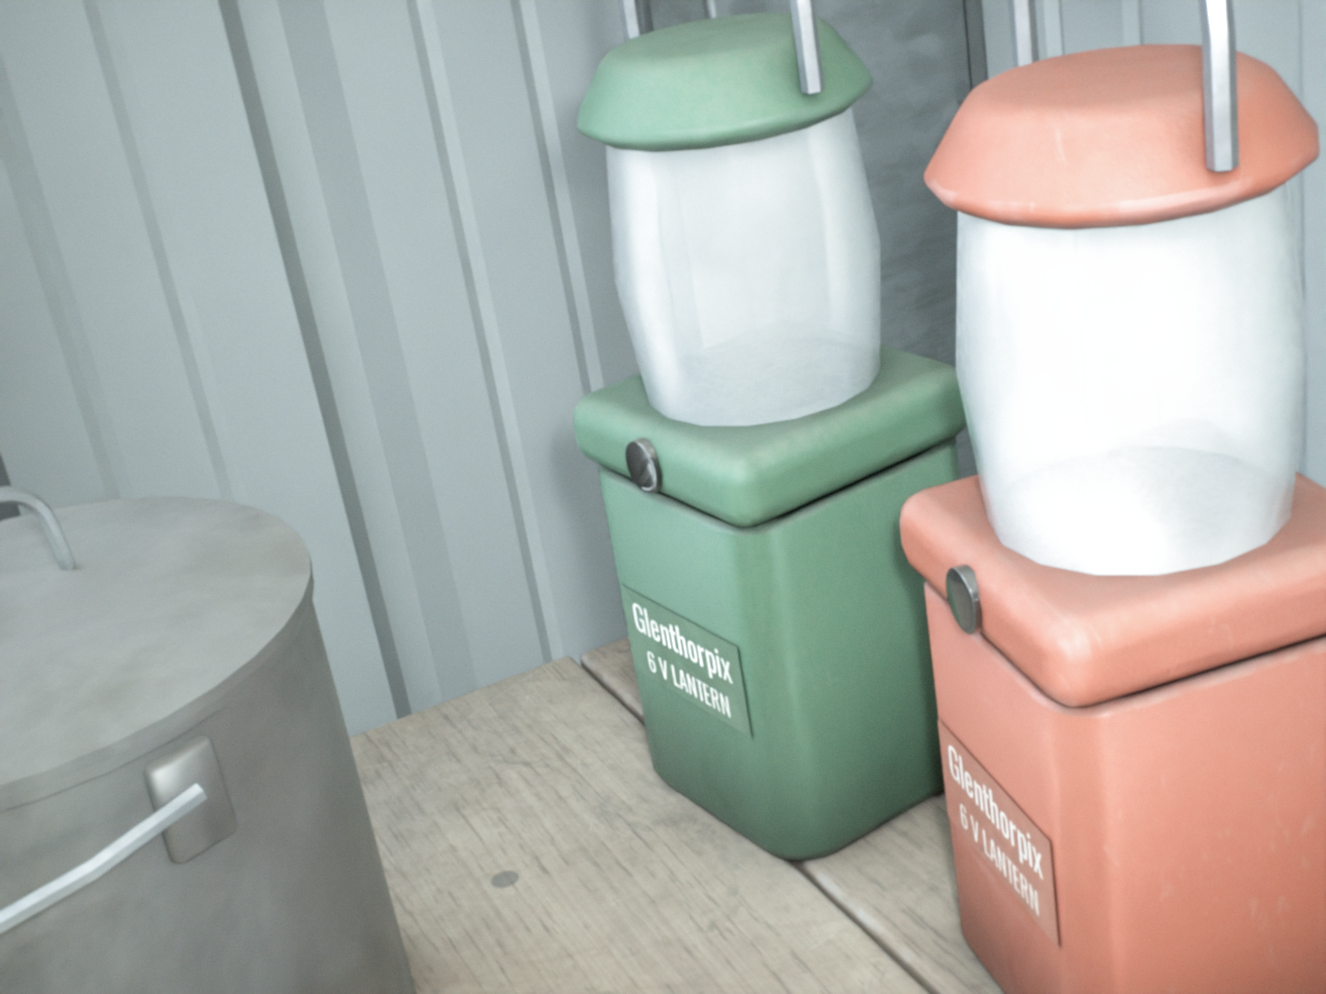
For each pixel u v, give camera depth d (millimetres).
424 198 868
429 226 873
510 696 659
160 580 431
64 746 375
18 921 367
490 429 920
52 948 385
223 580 431
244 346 850
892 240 826
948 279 846
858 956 499
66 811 376
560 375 929
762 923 518
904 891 523
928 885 523
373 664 931
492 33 858
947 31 805
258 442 868
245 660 399
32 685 392
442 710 657
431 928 540
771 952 506
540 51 872
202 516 473
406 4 836
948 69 811
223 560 441
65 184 793
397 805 604
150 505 487
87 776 375
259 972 415
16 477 822
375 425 920
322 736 434
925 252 836
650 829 569
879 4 786
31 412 816
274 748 412
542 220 898
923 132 816
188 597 423
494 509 935
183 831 388
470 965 521
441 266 882
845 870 536
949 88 815
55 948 385
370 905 456
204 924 402
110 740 376
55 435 824
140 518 474
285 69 846
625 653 676
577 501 956
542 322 915
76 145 790
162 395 840
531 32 868
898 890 523
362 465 923
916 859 535
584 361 935
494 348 910
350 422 913
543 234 901
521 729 636
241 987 412
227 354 848
